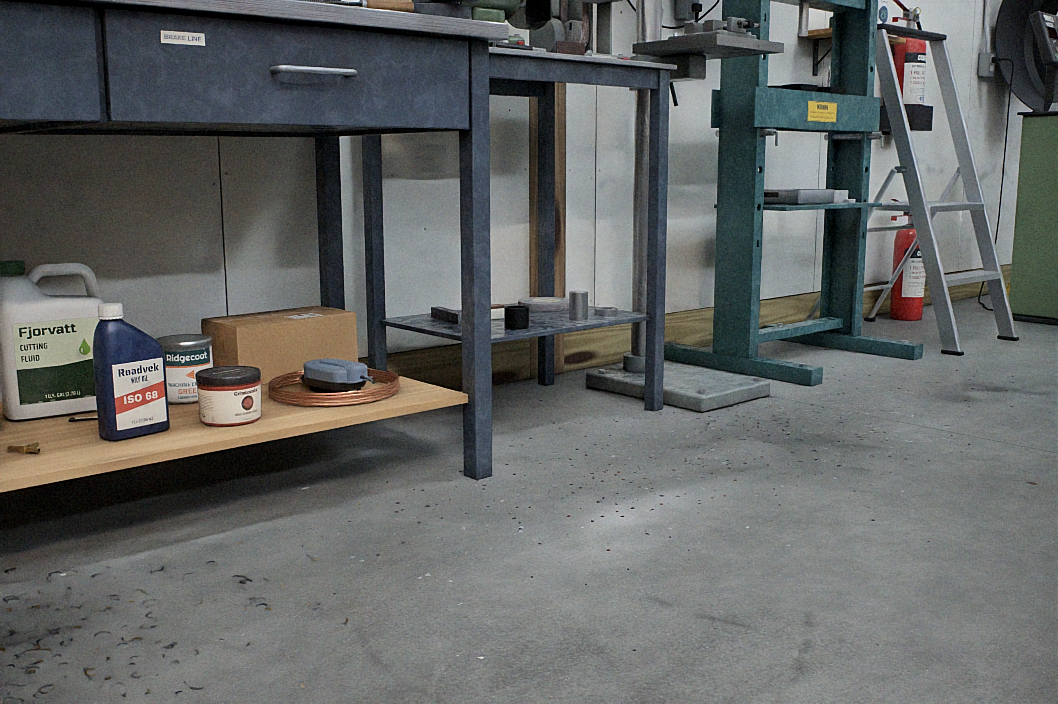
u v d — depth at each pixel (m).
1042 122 4.021
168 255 2.273
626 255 3.257
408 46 1.818
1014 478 2.073
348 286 2.594
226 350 2.141
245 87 1.626
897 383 2.987
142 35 1.507
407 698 1.225
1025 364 3.266
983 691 1.229
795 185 3.816
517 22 2.545
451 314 2.512
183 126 1.908
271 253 2.440
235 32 1.602
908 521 1.827
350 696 1.229
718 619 1.437
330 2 1.706
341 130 2.198
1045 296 4.098
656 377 2.641
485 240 2.008
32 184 2.062
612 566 1.631
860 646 1.351
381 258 2.532
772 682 1.259
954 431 2.445
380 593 1.529
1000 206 4.697
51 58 1.428
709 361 3.219
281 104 1.672
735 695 1.229
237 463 2.200
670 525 1.816
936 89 4.423
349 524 1.825
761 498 1.961
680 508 1.906
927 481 2.058
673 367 3.005
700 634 1.391
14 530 1.789
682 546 1.715
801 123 3.109
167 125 1.855
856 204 3.251
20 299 1.814
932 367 3.222
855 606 1.475
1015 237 4.160
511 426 2.510
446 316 2.536
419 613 1.460
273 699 1.221
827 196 3.259
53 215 2.098
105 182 2.159
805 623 1.422
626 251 3.255
